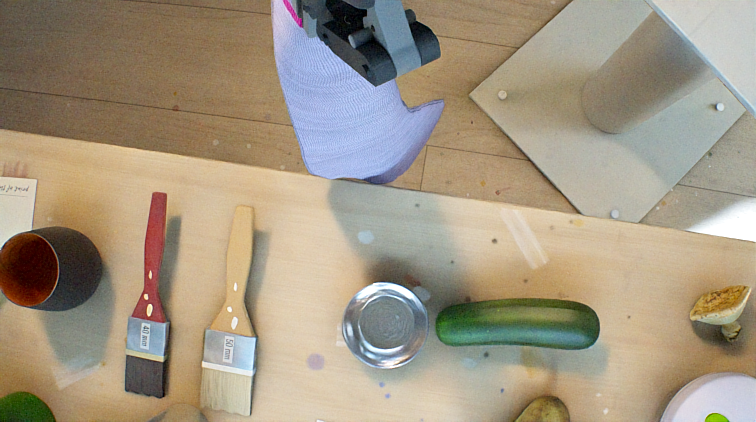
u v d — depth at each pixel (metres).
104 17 1.428
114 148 0.635
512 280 0.624
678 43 0.867
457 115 1.408
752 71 0.653
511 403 0.615
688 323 0.621
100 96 1.413
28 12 1.431
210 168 0.633
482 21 1.424
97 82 1.416
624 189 1.381
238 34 1.423
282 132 1.405
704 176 1.396
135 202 0.631
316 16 0.257
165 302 0.623
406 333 0.620
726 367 0.617
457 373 0.617
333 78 0.377
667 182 1.382
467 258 0.626
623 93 1.144
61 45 1.424
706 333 0.620
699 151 1.388
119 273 0.625
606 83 1.201
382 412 0.615
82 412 0.614
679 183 1.395
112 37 1.424
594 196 1.380
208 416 0.614
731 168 1.398
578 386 0.616
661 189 1.381
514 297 0.623
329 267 0.626
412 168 1.399
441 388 0.616
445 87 1.413
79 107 1.411
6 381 0.616
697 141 1.389
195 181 0.632
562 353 0.619
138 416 0.614
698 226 1.388
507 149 1.402
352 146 0.543
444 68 1.416
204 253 0.627
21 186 0.631
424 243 0.627
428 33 0.213
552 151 1.388
